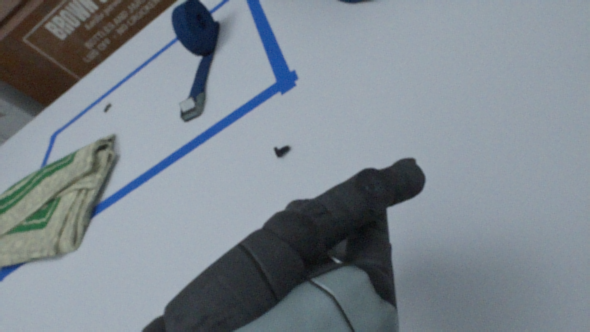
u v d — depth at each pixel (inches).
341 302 3.59
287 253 3.86
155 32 27.40
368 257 4.37
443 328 7.19
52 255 16.26
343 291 3.67
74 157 19.17
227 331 3.22
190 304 3.38
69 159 19.36
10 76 38.06
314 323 3.38
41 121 31.20
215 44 20.10
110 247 15.07
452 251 7.87
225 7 22.52
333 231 4.34
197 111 16.71
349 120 11.62
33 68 38.25
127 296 12.83
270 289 3.52
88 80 30.18
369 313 3.66
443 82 10.43
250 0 20.99
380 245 4.67
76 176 17.80
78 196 17.79
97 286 14.10
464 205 8.25
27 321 15.44
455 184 8.63
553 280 6.66
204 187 13.82
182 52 22.34
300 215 4.25
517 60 9.52
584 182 7.23
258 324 3.29
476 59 10.24
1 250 18.56
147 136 18.73
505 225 7.58
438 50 11.19
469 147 8.94
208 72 18.92
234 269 3.61
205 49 19.28
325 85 13.21
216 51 19.77
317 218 4.31
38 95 40.39
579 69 8.51
